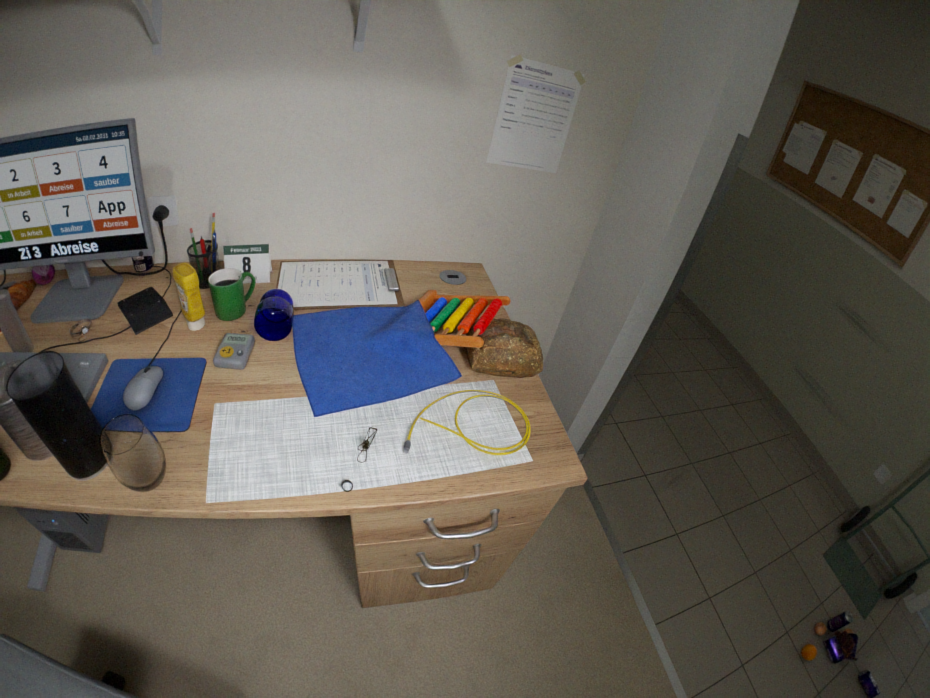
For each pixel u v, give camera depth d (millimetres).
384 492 627
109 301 771
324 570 1134
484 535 838
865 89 1419
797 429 2077
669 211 960
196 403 654
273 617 973
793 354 2129
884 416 1537
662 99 924
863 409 1663
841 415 1796
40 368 412
